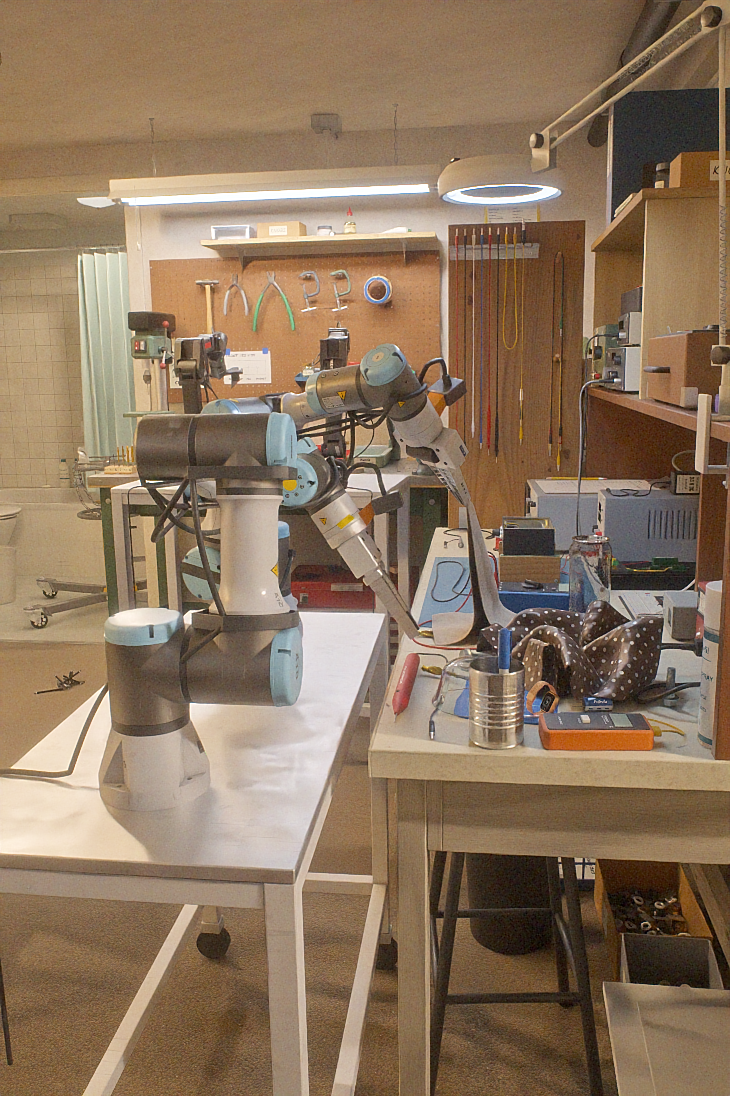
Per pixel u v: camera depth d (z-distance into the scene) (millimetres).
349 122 3479
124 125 3451
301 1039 934
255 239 3575
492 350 2426
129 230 3792
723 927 1796
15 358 6175
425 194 3622
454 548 2266
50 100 3099
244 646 990
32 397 6212
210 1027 1766
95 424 5380
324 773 1105
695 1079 1357
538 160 1402
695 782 1053
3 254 6053
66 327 6087
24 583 5466
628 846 1112
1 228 5912
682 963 1815
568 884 1489
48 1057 1691
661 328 1617
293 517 3949
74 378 6147
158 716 1021
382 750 1098
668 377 1387
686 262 1590
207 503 1252
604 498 1977
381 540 2738
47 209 5247
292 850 931
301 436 1549
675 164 1612
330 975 1914
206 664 996
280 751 1170
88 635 4384
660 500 1959
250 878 902
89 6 2290
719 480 1699
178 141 3707
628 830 1108
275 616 999
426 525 3270
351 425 1406
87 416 5453
